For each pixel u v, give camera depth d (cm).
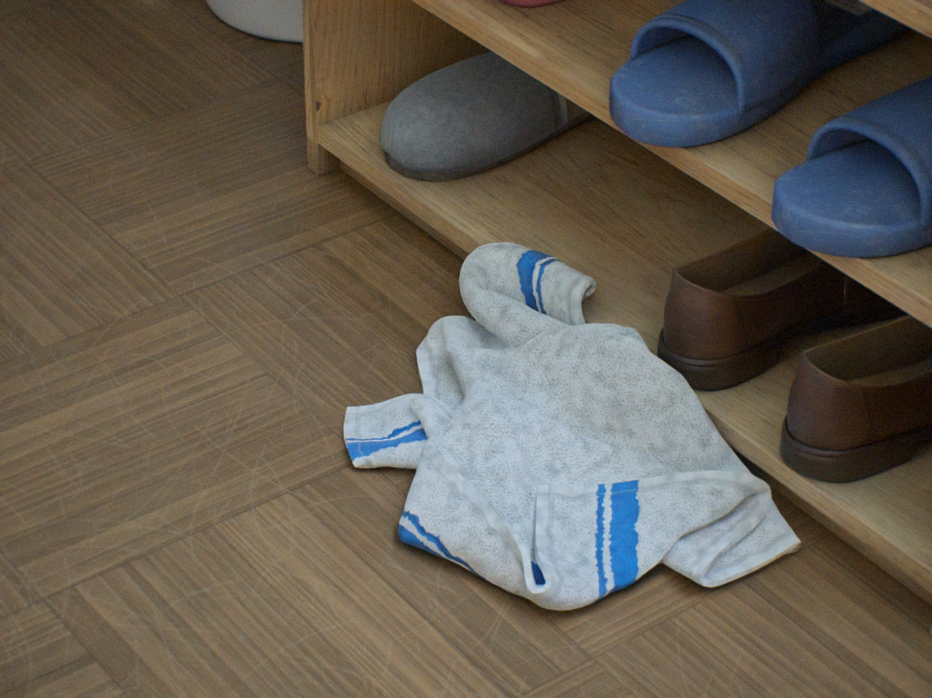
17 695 134.0
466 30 158.9
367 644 137.8
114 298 168.1
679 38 151.2
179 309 167.0
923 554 137.9
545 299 159.9
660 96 144.5
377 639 138.2
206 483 150.4
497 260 163.9
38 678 135.2
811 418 141.2
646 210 170.0
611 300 160.1
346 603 140.8
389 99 183.4
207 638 138.1
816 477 143.1
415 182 173.0
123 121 189.7
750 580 142.9
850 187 135.7
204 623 139.2
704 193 172.0
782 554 143.6
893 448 143.5
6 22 204.1
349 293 168.9
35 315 166.2
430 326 165.5
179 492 149.6
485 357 155.0
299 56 199.3
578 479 146.7
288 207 178.8
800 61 147.0
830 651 137.6
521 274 162.0
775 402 150.4
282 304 167.7
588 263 164.0
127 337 164.1
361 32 178.2
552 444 147.5
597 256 164.8
